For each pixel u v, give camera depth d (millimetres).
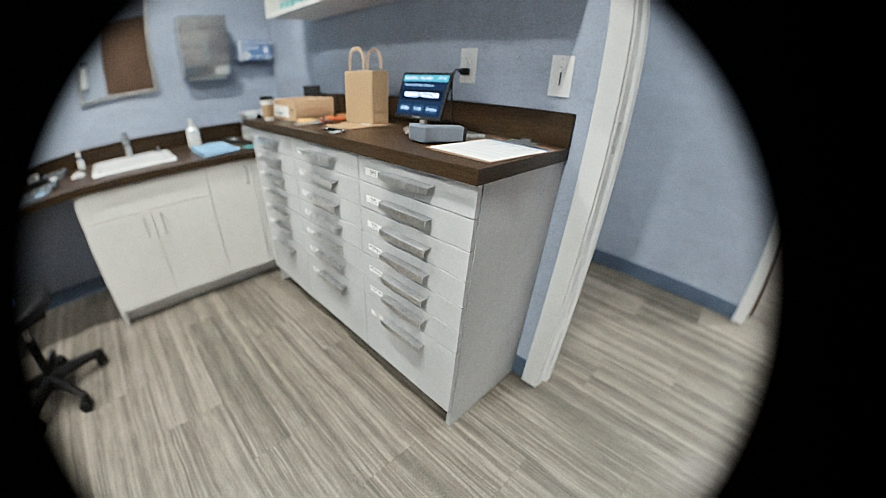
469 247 842
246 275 2144
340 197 1229
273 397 1351
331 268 1497
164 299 1844
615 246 2213
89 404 1208
